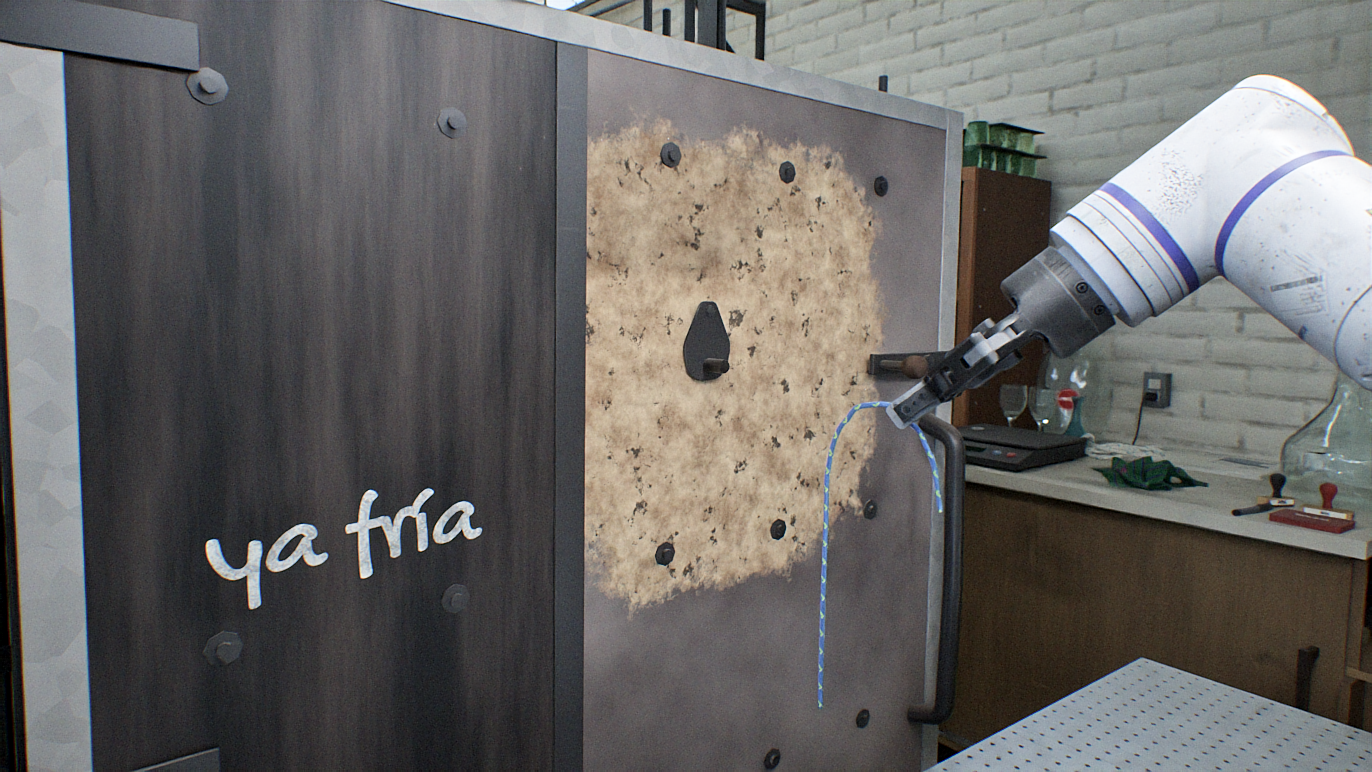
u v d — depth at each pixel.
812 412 1.236
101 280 0.697
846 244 1.255
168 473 0.737
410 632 0.882
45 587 0.686
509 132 0.911
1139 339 2.788
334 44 0.796
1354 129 2.329
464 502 0.908
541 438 0.962
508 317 0.926
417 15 0.841
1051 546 2.193
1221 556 1.882
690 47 1.048
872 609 1.356
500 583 0.943
